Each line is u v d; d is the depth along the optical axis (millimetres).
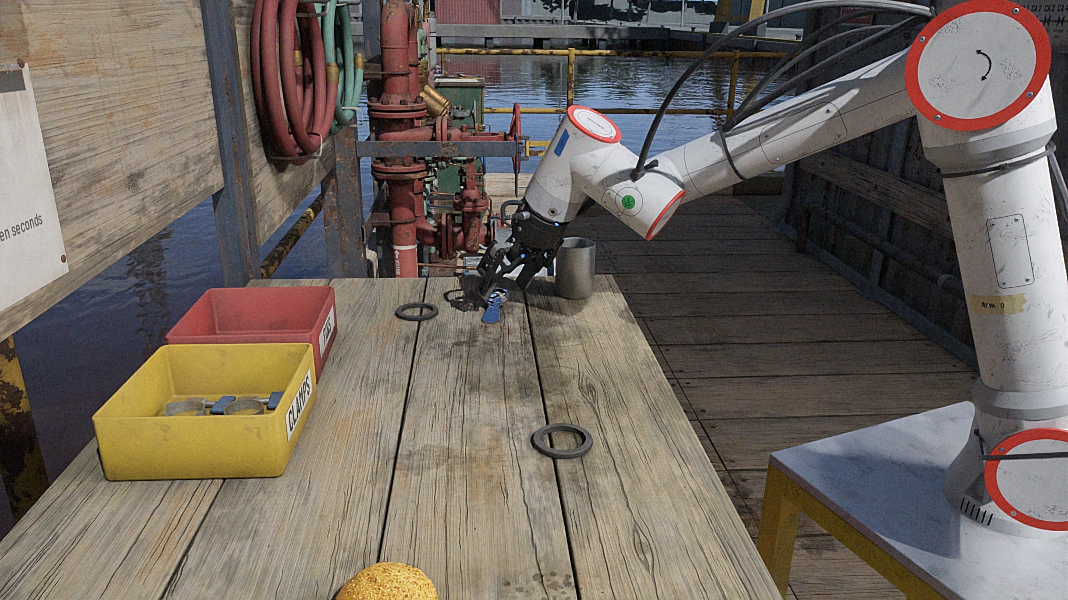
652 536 663
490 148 2418
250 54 1337
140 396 798
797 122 932
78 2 747
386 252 3393
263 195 1406
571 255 1186
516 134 2456
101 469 747
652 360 1002
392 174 2542
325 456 775
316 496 711
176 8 994
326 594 592
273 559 629
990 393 798
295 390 788
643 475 751
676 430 833
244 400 852
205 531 661
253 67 1319
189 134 1033
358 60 1997
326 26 1701
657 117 856
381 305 1175
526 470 756
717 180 1007
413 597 547
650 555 640
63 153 716
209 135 1111
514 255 1081
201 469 728
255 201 1360
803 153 954
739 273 4117
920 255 3389
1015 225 730
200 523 676
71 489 716
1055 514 779
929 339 3312
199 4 1078
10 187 633
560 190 1003
